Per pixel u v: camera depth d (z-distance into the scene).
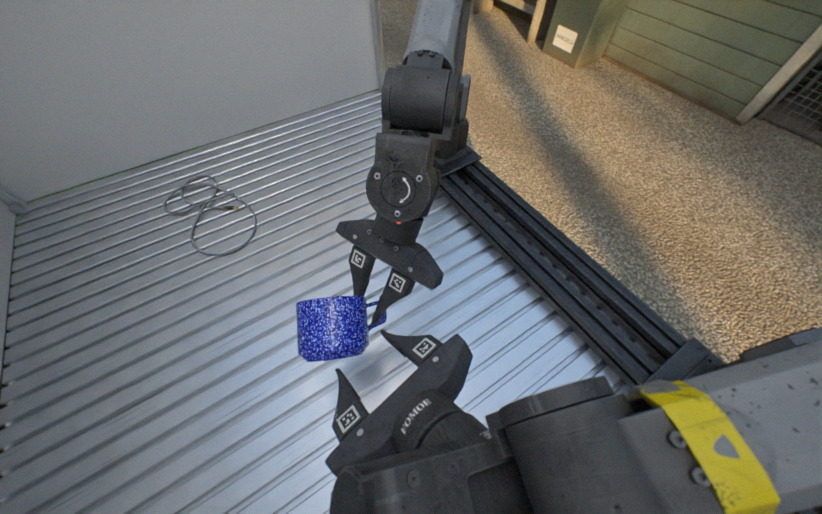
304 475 0.441
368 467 0.156
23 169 0.692
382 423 0.248
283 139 0.874
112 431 0.470
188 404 0.492
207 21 0.689
